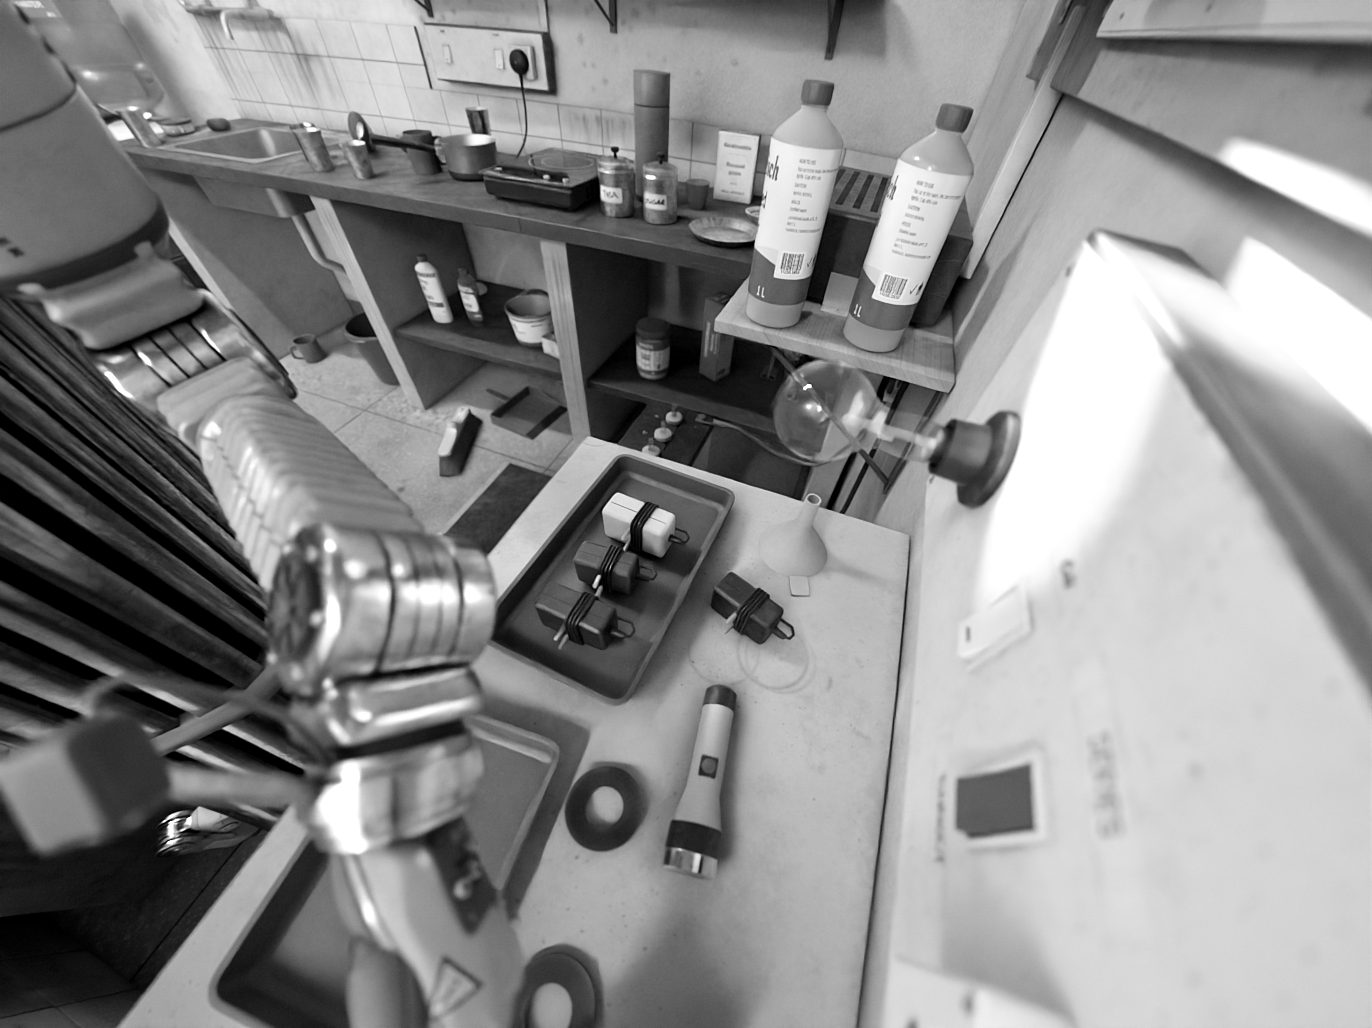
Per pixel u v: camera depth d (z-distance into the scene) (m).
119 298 0.250
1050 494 0.186
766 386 1.517
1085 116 0.396
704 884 0.315
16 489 0.300
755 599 0.417
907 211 0.457
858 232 0.573
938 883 0.169
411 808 0.151
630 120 1.273
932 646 0.255
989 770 0.161
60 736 0.088
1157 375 0.144
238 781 0.121
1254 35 0.167
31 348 0.325
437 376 1.866
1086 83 0.365
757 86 1.131
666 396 1.440
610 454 0.585
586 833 0.324
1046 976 0.110
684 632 0.438
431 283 1.522
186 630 0.403
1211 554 0.106
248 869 0.296
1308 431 0.112
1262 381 0.128
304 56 1.415
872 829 0.344
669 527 0.456
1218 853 0.083
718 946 0.294
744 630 0.430
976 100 1.010
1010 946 0.125
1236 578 0.098
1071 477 0.175
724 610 0.433
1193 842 0.089
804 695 0.408
